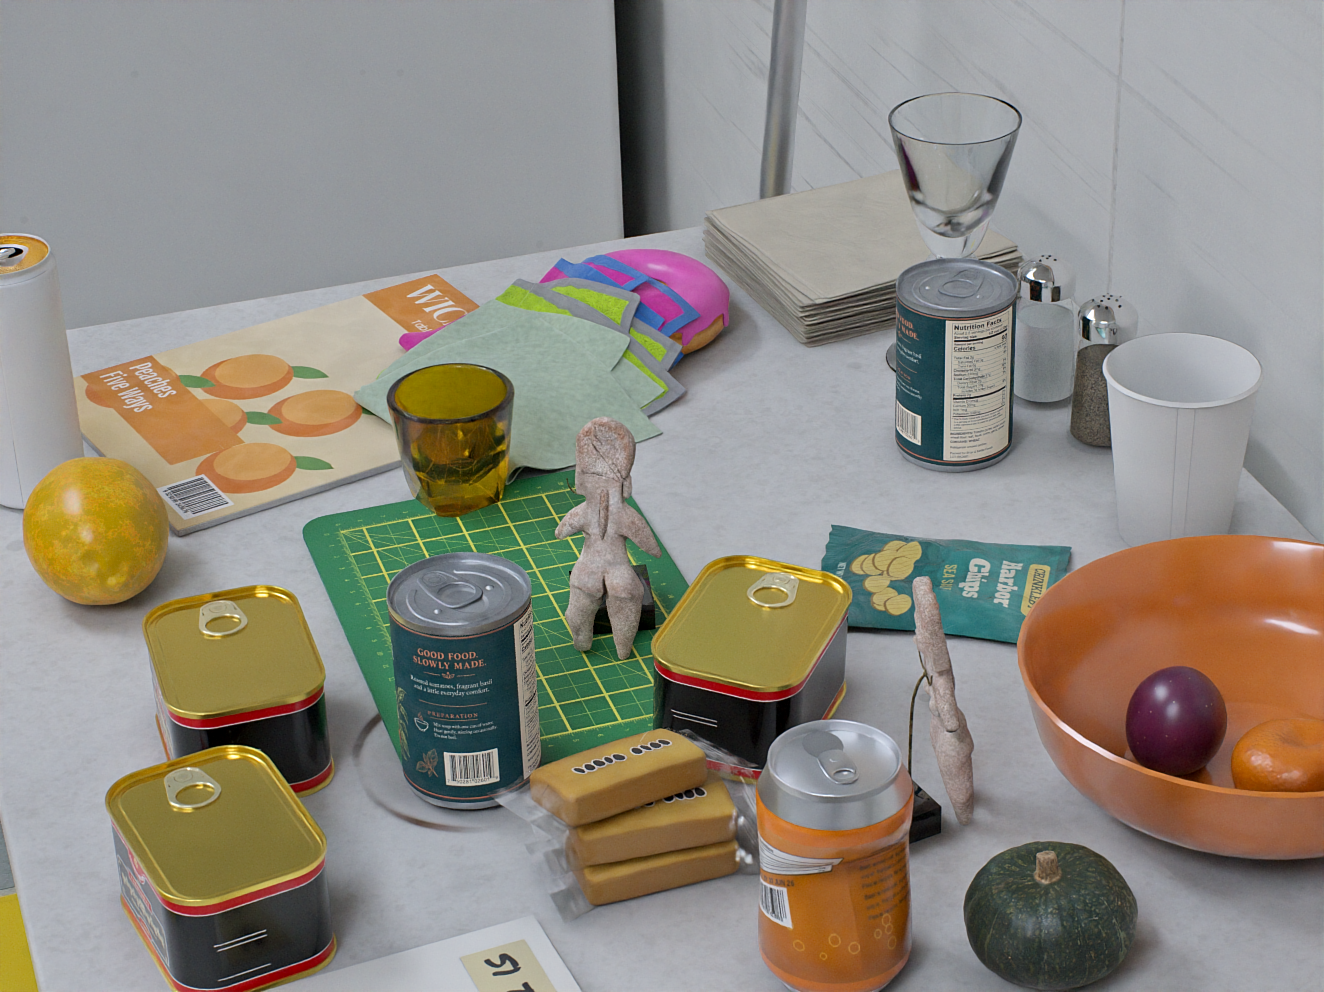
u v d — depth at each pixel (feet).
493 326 5.885
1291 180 5.287
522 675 4.505
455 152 8.786
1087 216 6.168
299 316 6.070
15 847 4.545
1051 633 4.650
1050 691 4.626
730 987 4.203
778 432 5.613
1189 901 4.340
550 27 8.693
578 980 4.227
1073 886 4.119
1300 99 5.202
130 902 4.350
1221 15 5.431
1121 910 4.119
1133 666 4.752
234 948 4.172
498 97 8.746
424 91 8.665
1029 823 4.517
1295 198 5.285
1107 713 4.676
